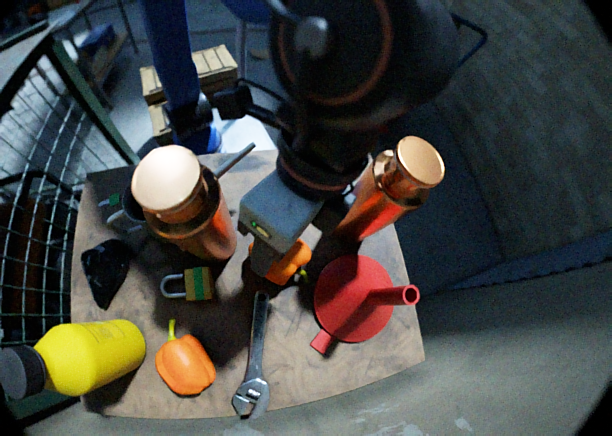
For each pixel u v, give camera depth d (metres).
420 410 0.226
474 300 0.717
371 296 0.280
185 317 0.305
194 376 0.222
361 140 0.134
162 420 0.266
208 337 0.301
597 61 0.483
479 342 0.365
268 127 1.439
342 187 0.164
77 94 0.378
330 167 0.143
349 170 0.153
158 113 0.883
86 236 0.314
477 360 0.298
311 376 0.303
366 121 0.086
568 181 0.854
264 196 0.157
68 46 1.570
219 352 0.295
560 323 0.252
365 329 0.314
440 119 1.854
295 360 0.309
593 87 0.563
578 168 0.776
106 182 0.357
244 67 0.858
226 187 0.397
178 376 0.215
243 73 0.884
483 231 1.448
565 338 0.203
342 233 0.365
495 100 1.285
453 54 0.083
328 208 0.180
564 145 0.844
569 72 0.677
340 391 0.298
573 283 0.373
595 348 0.134
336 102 0.089
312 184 0.154
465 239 1.386
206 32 1.829
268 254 0.220
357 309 0.298
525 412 0.128
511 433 0.113
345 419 0.256
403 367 0.325
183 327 0.299
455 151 1.717
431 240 1.330
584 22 0.452
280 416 0.293
